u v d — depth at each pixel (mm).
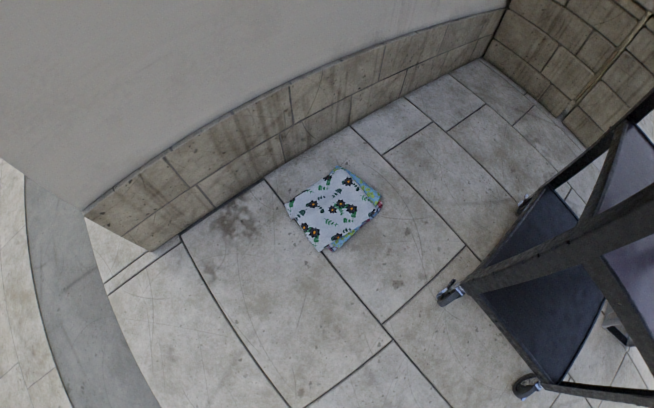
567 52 1084
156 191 800
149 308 929
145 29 432
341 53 884
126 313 913
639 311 295
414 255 1040
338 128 1252
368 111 1298
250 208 1114
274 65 754
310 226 1056
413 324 931
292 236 1067
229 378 840
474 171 1207
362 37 874
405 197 1144
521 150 1277
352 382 846
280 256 1033
